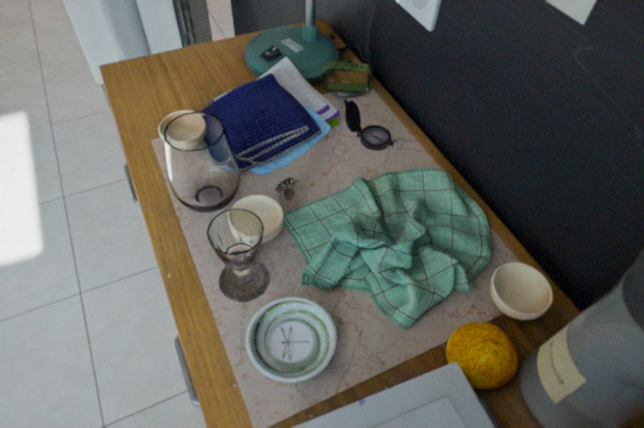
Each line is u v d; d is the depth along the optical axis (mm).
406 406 437
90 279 1524
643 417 483
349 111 698
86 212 1694
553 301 563
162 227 608
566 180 529
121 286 1513
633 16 406
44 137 1928
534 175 572
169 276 563
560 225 559
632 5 404
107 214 1693
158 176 664
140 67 823
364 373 498
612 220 490
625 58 423
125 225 1665
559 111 508
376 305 547
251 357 480
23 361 1349
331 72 825
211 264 575
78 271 1541
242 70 829
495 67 574
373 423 426
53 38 2379
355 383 491
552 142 530
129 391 1308
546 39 493
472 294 564
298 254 589
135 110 751
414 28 700
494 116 604
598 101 461
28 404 1277
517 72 544
